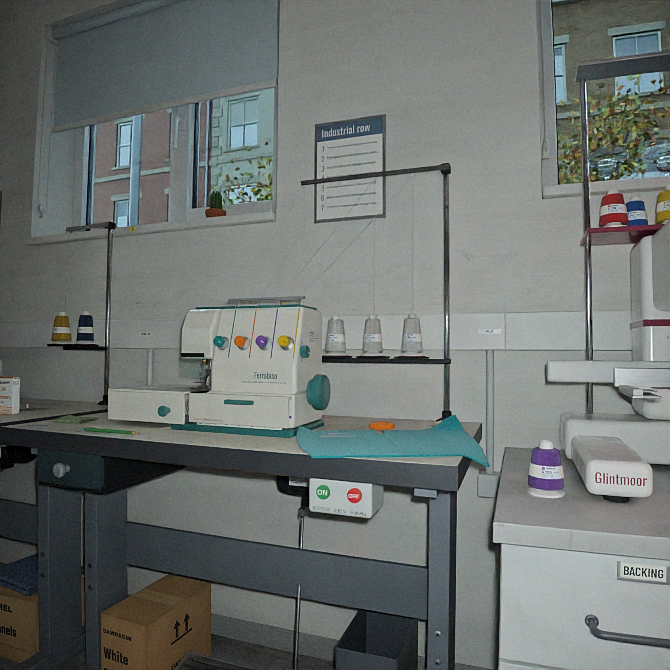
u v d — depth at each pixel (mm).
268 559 1288
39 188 2055
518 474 1013
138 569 1784
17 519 1595
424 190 1483
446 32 1476
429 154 1482
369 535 1503
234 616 1647
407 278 1492
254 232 1669
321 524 1555
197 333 1241
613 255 1307
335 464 891
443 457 889
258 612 1618
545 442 872
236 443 1013
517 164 1397
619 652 681
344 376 1547
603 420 1074
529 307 1374
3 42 2134
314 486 932
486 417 1374
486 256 1418
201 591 1483
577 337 1287
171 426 1223
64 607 1452
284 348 1161
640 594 676
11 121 2091
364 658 1067
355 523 1519
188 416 1216
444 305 1343
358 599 1204
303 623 1564
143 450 1032
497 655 1367
